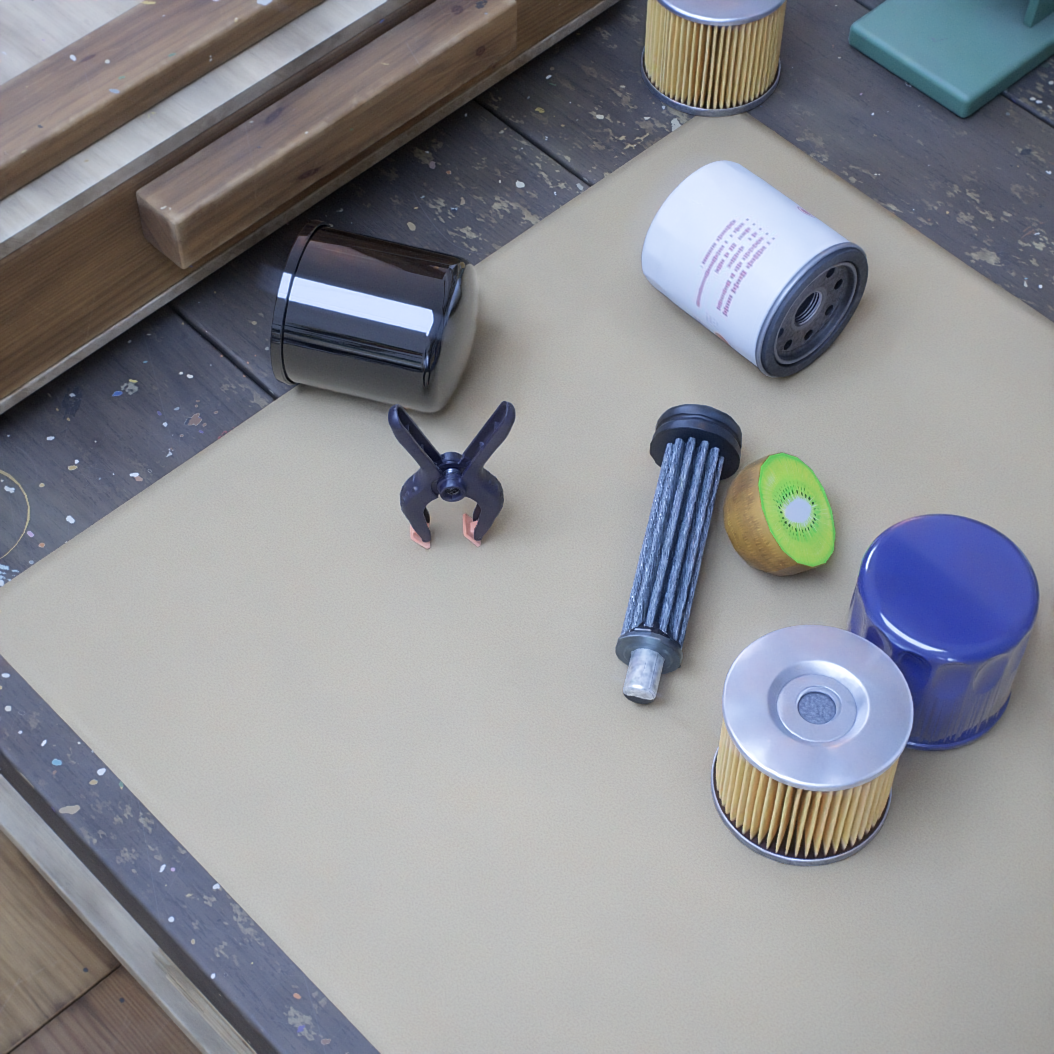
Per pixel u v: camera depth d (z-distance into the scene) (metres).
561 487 1.022
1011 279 1.104
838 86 1.189
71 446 1.035
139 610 0.978
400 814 0.917
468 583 0.988
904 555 0.905
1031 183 1.145
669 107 1.178
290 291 0.999
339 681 0.957
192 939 0.882
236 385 1.058
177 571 0.991
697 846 0.909
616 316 1.086
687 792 0.924
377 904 0.892
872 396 1.056
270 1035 0.858
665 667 0.950
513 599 0.983
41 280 0.985
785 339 1.042
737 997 0.869
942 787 0.927
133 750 0.934
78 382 1.058
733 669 0.881
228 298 1.092
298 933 0.884
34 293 0.986
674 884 0.898
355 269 0.999
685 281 1.041
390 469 1.027
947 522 0.916
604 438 1.040
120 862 0.903
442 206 1.132
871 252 1.114
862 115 1.175
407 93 1.053
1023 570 0.901
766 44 1.150
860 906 0.893
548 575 0.991
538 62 1.198
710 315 1.039
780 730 0.864
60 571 0.991
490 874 0.901
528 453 1.034
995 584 0.897
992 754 0.937
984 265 1.109
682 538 0.966
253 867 0.902
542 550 1.000
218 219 1.003
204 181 0.998
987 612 0.889
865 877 0.901
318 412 1.048
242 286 1.097
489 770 0.930
